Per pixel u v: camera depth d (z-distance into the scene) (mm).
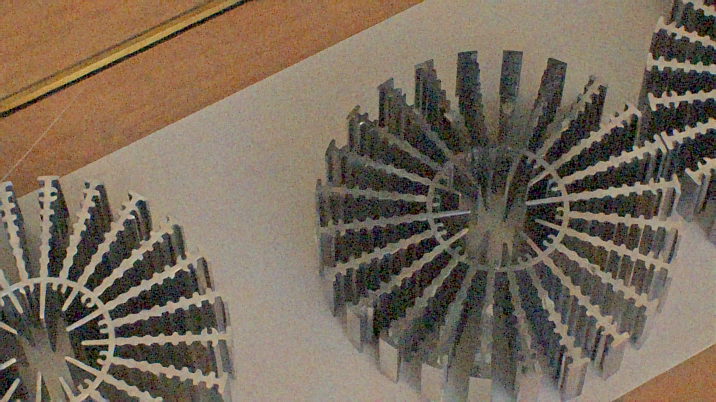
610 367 794
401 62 885
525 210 812
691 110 840
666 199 820
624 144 843
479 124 827
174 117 876
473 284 800
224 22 901
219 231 843
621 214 823
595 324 786
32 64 891
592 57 884
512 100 836
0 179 861
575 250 810
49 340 804
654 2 899
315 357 812
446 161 823
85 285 794
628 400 804
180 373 772
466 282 790
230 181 855
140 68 889
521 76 880
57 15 905
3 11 906
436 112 846
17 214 820
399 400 802
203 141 865
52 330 807
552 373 807
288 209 848
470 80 839
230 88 883
